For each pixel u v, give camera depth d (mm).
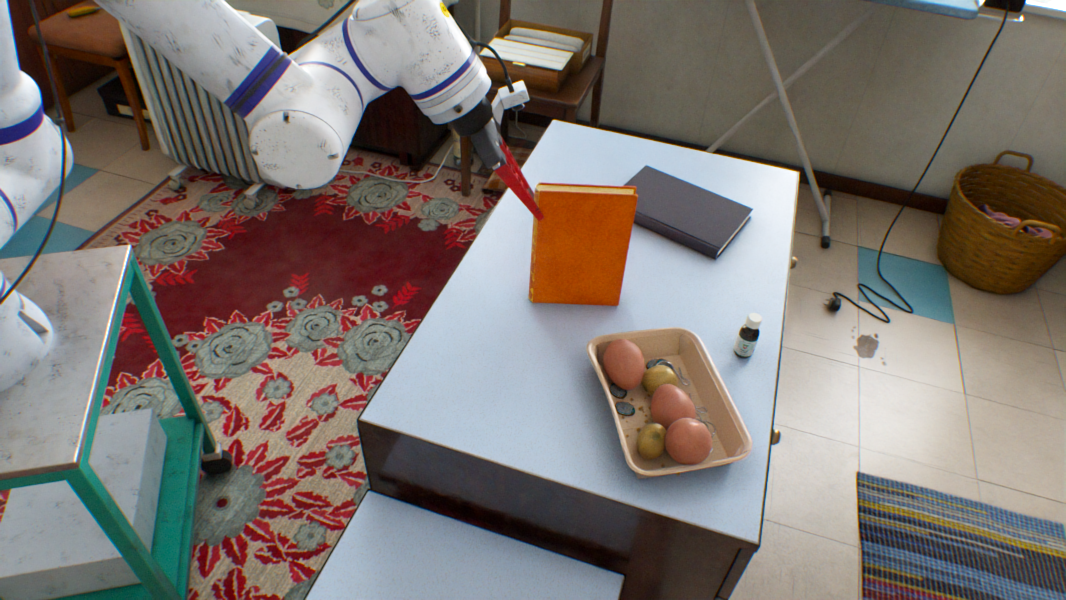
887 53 2365
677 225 1299
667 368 1017
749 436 934
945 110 2421
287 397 1858
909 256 2450
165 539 1323
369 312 2105
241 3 2393
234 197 2489
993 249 2194
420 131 2607
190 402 1495
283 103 750
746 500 911
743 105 2645
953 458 1828
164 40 707
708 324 1146
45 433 940
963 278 2341
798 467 1786
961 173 2338
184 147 2437
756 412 1018
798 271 2357
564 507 952
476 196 2565
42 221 2349
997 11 1893
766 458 960
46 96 2865
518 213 1339
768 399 1037
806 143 2661
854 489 1746
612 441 969
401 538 1009
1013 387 2022
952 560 1609
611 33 2628
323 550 1555
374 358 1974
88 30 2477
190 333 2005
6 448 919
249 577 1500
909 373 2043
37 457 912
